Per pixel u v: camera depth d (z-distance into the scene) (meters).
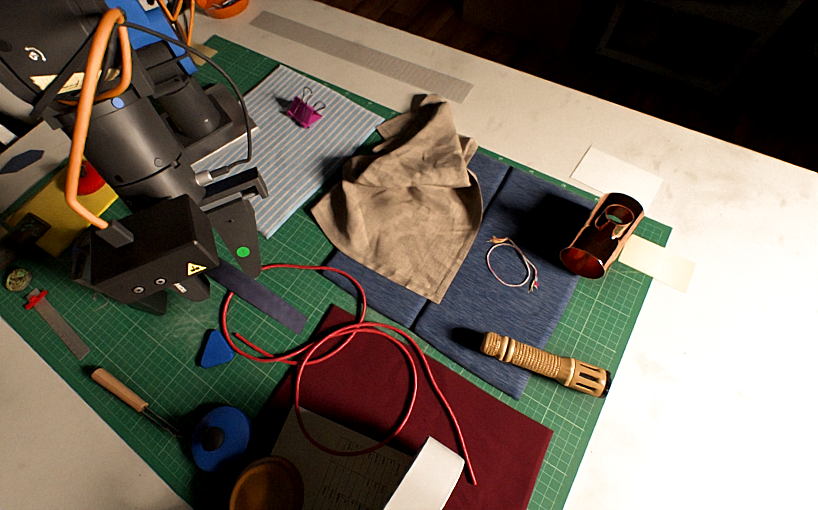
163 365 0.478
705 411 0.409
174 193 0.288
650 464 0.392
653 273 0.478
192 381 0.466
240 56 0.738
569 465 0.395
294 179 0.590
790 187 0.519
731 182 0.530
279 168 0.603
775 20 1.338
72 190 0.194
